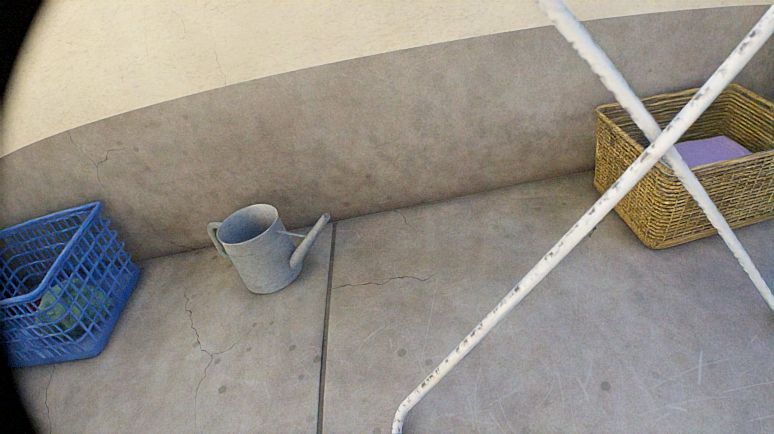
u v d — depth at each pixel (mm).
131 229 1088
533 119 1096
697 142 1067
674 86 1101
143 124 916
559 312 856
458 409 720
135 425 746
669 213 873
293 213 1154
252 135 990
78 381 838
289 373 817
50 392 814
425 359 808
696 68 1075
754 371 690
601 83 1061
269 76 909
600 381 726
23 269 1093
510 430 680
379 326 884
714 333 765
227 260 1119
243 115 954
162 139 949
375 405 744
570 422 677
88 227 925
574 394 714
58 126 867
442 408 725
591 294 881
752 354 717
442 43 932
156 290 1056
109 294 967
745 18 999
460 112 1048
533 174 1212
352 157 1076
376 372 798
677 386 696
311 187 1112
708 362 721
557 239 1027
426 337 847
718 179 836
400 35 905
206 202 1082
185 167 1007
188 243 1154
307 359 839
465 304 902
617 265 936
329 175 1098
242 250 907
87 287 890
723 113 1131
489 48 957
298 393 779
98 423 751
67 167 936
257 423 737
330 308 941
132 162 969
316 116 989
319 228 901
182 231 1125
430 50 937
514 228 1079
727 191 869
